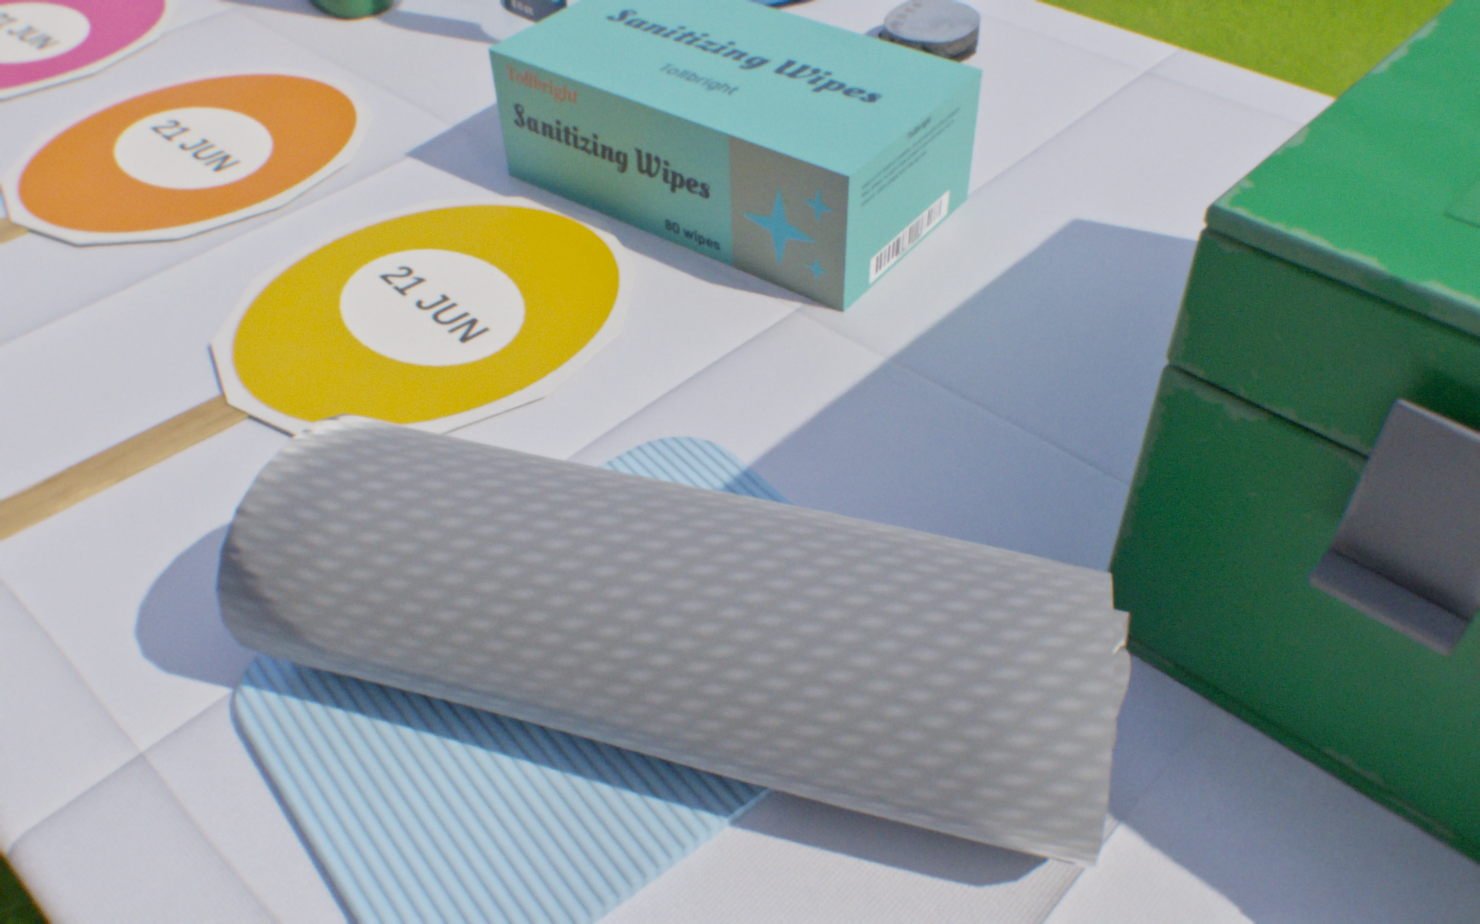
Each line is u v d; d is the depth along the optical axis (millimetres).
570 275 496
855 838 319
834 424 435
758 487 406
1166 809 324
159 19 675
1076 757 271
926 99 482
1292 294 265
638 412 440
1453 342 246
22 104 613
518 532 306
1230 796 327
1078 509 404
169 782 333
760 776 299
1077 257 508
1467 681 285
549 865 310
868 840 318
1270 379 280
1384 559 273
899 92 487
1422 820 316
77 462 421
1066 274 500
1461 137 288
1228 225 267
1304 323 266
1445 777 304
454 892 305
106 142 578
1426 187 272
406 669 315
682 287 495
